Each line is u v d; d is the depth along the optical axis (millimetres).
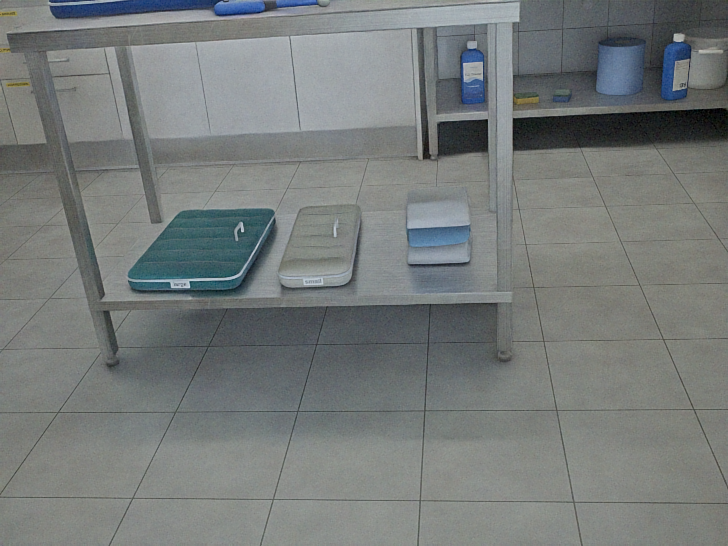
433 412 1904
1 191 3570
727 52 3333
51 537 1635
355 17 1697
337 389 2018
